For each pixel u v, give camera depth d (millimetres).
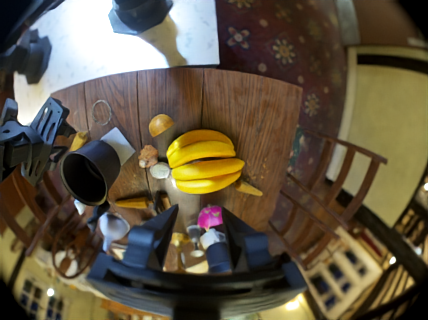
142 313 1217
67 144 247
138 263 66
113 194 345
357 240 2704
